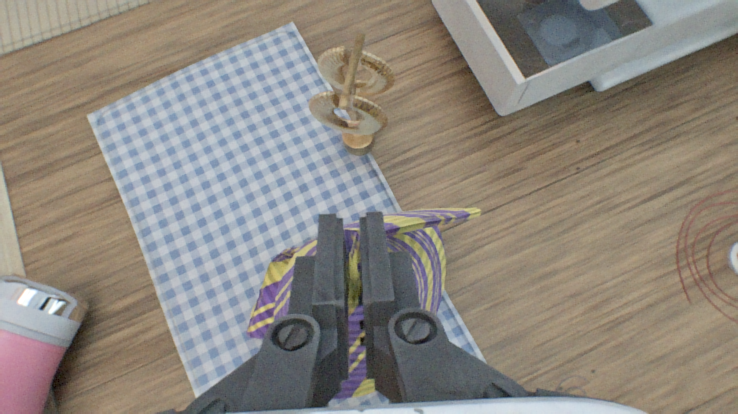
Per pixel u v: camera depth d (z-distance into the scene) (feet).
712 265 0.987
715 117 1.083
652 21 0.847
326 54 0.849
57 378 0.960
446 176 1.061
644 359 0.937
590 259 0.998
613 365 0.936
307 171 1.070
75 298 0.902
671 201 1.029
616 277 0.985
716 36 1.084
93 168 1.093
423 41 1.165
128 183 1.072
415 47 1.160
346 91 0.787
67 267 1.027
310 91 1.126
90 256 1.032
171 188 1.068
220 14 1.206
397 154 1.080
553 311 0.969
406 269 0.409
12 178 1.092
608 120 1.089
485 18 0.850
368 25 1.183
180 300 0.992
